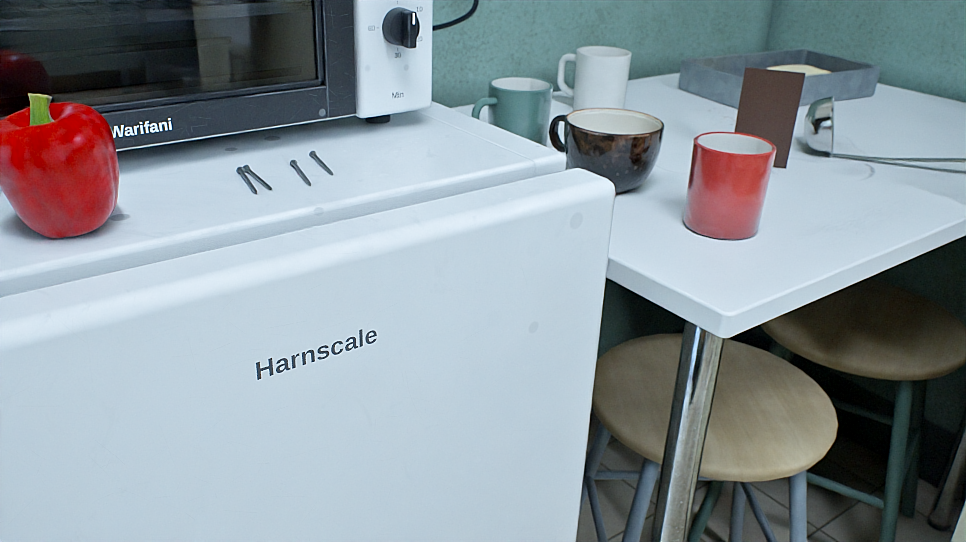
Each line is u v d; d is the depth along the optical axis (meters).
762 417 1.072
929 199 0.974
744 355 1.208
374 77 0.728
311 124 0.775
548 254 0.658
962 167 1.089
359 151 0.708
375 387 0.601
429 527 0.695
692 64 1.382
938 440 1.627
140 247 0.526
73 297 0.467
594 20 1.418
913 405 1.456
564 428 0.757
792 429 1.050
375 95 0.735
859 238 0.861
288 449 0.574
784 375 1.163
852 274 0.809
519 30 1.331
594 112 0.991
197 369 0.508
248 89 0.666
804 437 1.038
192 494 0.540
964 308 1.527
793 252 0.823
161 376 0.495
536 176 0.708
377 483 0.638
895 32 1.511
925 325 1.310
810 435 1.043
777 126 1.038
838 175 1.042
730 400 1.107
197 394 0.515
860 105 1.371
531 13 1.333
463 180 0.662
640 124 0.983
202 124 0.650
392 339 0.593
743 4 1.636
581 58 1.222
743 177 0.810
